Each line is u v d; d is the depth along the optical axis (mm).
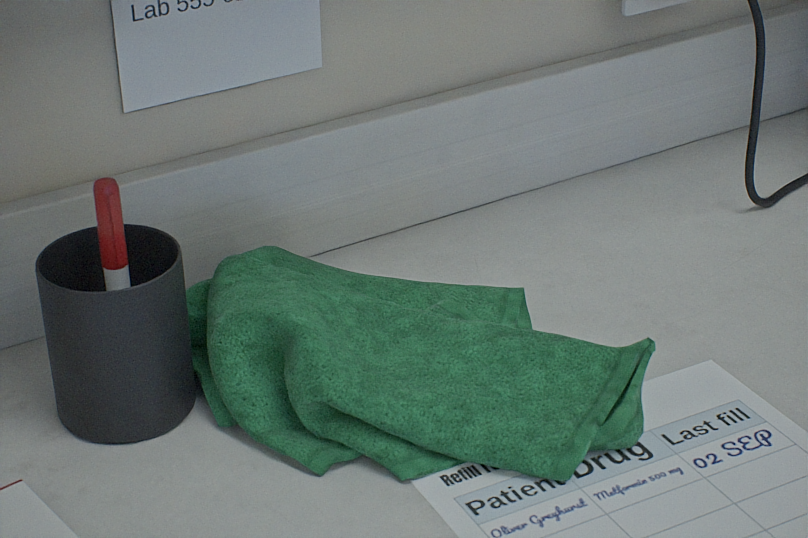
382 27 981
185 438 820
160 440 819
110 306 770
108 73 887
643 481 779
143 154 923
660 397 848
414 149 1013
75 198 888
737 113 1176
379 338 827
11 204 880
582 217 1051
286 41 941
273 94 957
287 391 824
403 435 783
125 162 919
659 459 796
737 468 788
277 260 899
